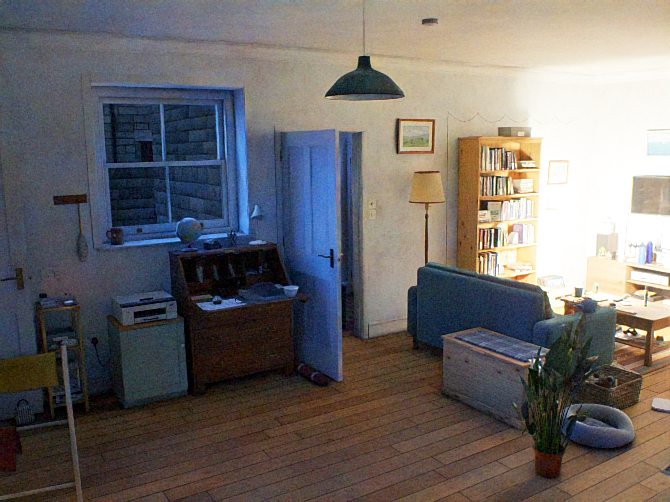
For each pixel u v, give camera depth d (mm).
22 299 4200
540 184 6640
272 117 5208
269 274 5175
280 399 4597
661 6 3668
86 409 4380
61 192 4402
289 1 3524
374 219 5916
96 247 4570
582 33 4585
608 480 3373
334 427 4117
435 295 5294
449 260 6508
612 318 4707
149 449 3831
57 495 3302
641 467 3499
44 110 4268
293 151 5129
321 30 4412
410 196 5906
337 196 4673
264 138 5195
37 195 4319
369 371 5155
